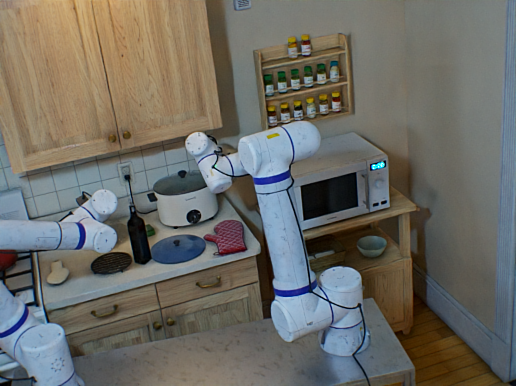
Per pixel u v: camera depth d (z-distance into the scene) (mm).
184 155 3539
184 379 2658
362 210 3483
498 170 3170
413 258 4201
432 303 4062
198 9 2964
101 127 3025
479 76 3140
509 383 3485
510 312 3323
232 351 2774
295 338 2544
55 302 2918
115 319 3068
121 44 2925
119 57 2944
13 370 2916
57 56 2860
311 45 3532
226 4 3328
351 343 2657
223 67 3439
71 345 3049
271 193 2439
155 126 3104
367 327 2730
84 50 2886
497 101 3058
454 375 3583
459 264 3699
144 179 3521
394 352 2656
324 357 2677
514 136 2970
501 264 3286
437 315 4037
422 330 3935
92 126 3013
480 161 3290
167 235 3317
